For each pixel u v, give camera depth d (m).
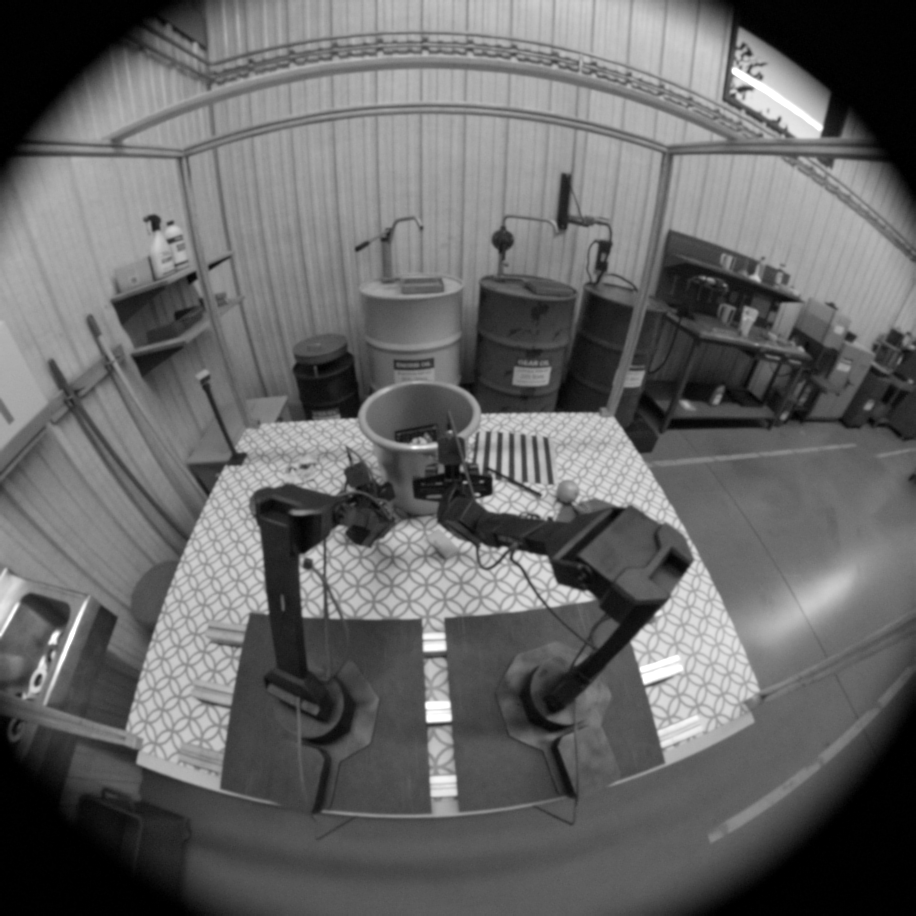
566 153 1.597
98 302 0.821
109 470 0.957
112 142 0.318
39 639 0.450
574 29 0.997
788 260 1.935
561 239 2.004
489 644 0.600
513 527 0.404
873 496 1.818
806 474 2.088
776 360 2.026
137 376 1.116
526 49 1.114
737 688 0.490
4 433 0.426
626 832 0.661
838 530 1.592
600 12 0.895
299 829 0.684
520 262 2.110
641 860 0.565
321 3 0.820
